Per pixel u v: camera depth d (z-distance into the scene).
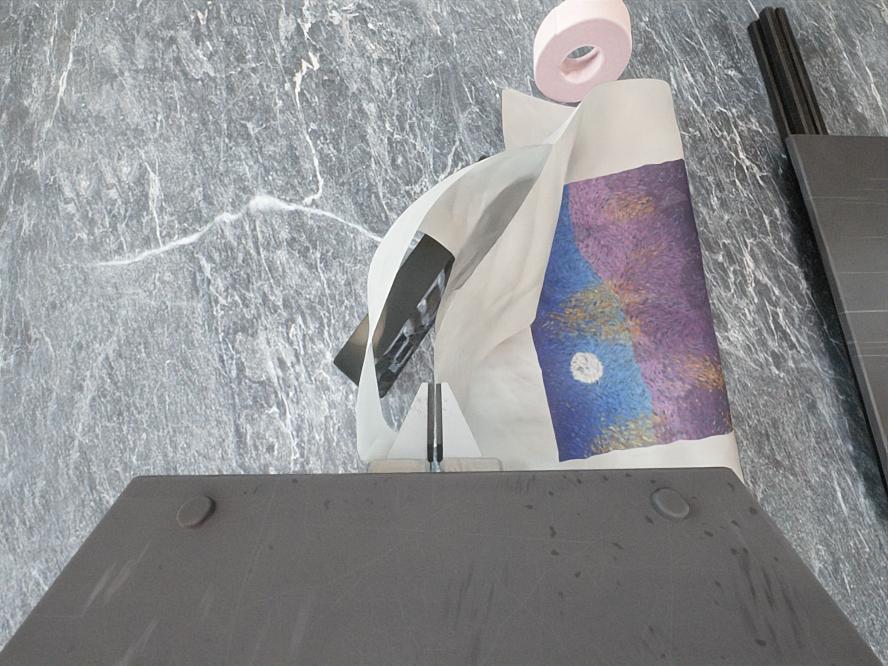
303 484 0.073
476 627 0.053
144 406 0.227
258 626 0.053
